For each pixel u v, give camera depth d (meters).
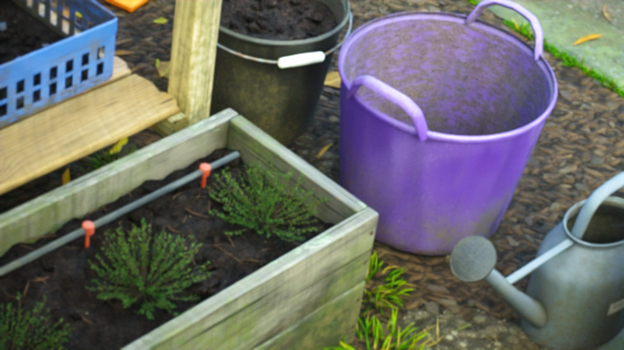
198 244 2.284
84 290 2.162
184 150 2.414
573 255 2.459
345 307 2.399
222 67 2.768
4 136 2.384
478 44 2.810
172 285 2.167
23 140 2.386
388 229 2.659
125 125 2.457
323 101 3.023
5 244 2.193
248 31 2.812
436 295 2.609
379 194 2.622
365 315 2.539
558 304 2.485
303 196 2.362
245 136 2.451
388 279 2.619
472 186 2.580
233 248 2.283
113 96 2.516
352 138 2.616
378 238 2.688
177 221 2.322
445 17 2.800
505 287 2.359
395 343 2.491
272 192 2.333
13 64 2.351
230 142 2.484
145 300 2.164
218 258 2.251
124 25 3.126
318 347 2.397
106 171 2.305
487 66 2.816
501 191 2.644
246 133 2.447
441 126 2.895
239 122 2.461
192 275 2.209
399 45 2.795
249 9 2.859
